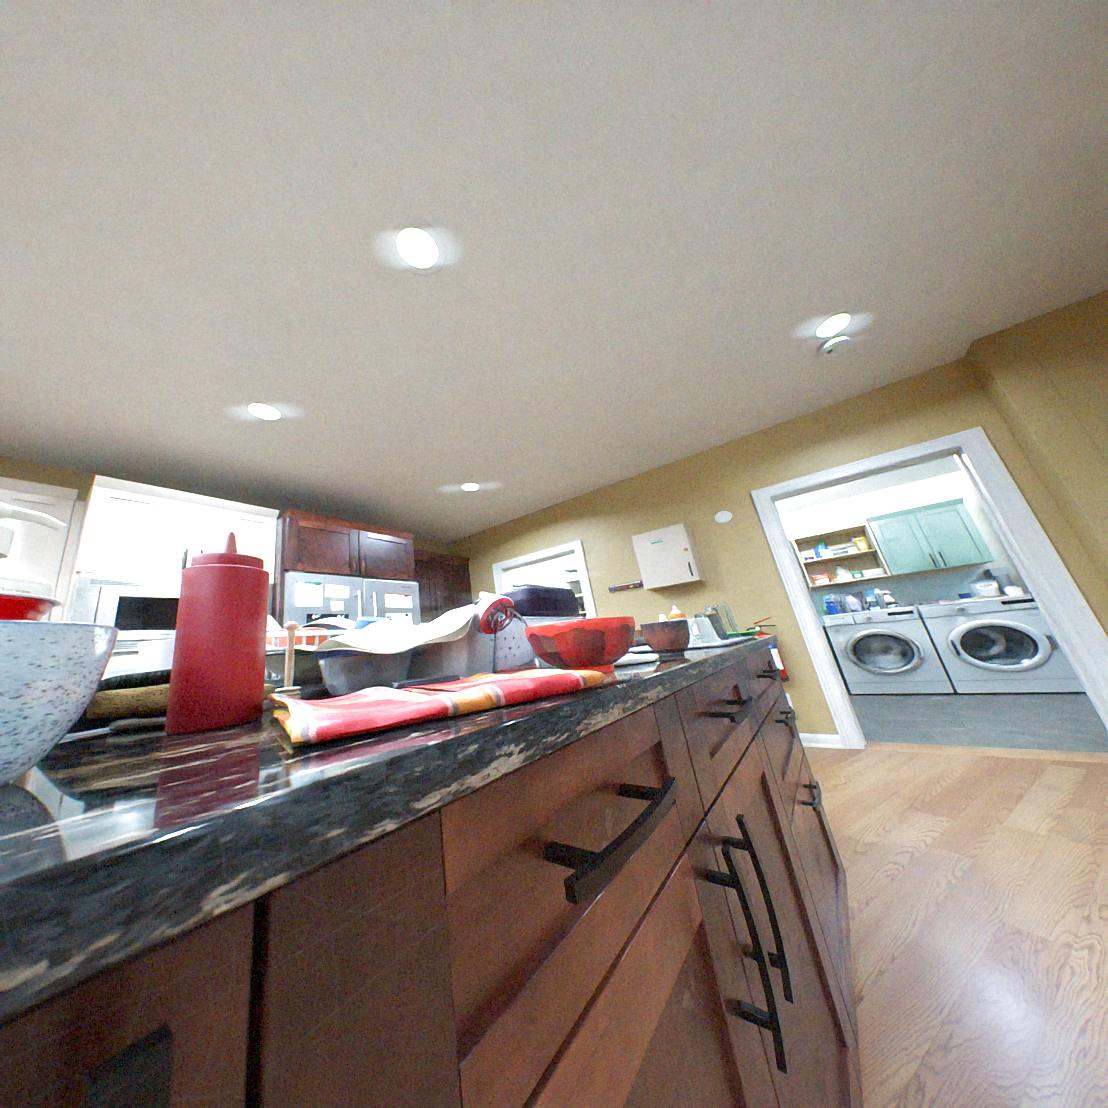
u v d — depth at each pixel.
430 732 0.175
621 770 0.303
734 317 1.629
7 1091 0.076
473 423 2.191
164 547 2.026
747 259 1.376
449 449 2.441
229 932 0.106
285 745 0.179
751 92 0.946
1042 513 1.804
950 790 1.497
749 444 2.627
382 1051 0.125
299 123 0.920
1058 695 2.736
